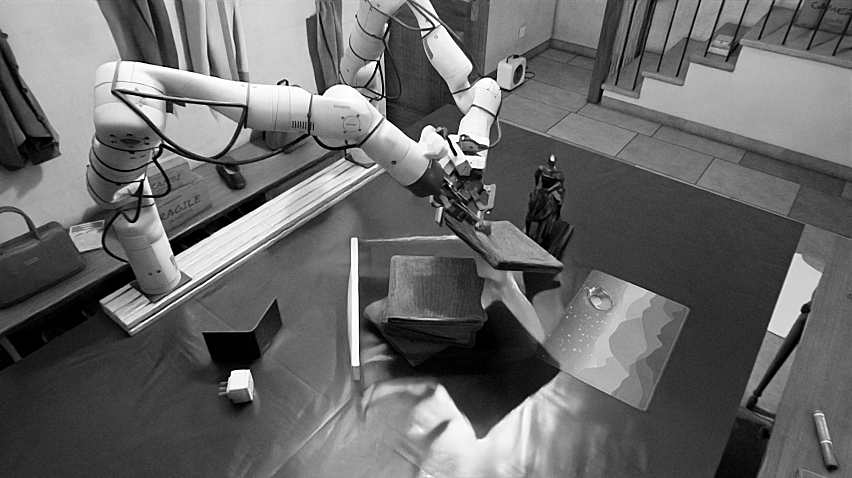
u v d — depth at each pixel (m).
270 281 1.389
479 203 1.162
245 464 1.010
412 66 3.361
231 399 1.118
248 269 1.423
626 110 4.101
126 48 2.155
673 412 1.101
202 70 2.354
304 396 1.125
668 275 1.415
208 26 2.259
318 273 1.413
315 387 1.142
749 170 3.506
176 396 1.123
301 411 1.098
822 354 1.323
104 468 1.002
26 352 2.245
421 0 1.200
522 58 4.367
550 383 1.154
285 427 1.070
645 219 1.601
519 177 1.771
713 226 1.577
